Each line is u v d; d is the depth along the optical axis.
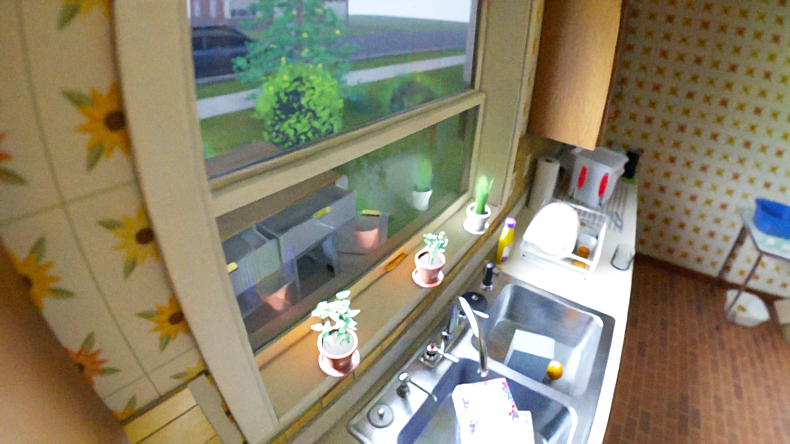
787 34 1.581
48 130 0.211
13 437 0.082
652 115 2.291
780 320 1.518
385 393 0.773
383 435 0.657
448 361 0.882
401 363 0.873
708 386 1.334
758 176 1.844
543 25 1.327
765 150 1.793
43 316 0.212
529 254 1.382
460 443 0.639
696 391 1.325
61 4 0.202
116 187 0.269
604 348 0.892
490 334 1.174
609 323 0.989
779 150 1.727
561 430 0.712
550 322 1.135
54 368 0.176
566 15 1.260
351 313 0.676
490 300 1.127
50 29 0.199
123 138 0.269
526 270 1.284
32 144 0.201
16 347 0.132
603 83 1.228
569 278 1.228
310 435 0.598
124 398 0.282
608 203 1.794
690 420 1.175
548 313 1.137
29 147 0.199
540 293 1.154
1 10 0.165
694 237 2.201
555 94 1.358
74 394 0.187
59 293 0.226
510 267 1.303
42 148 0.209
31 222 0.204
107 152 0.258
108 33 0.240
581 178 1.671
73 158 0.232
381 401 0.749
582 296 1.129
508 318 1.242
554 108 1.372
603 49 1.201
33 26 0.187
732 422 1.094
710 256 2.129
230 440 0.427
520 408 0.812
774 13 1.611
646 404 1.324
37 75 0.197
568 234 1.244
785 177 1.715
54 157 0.218
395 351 0.852
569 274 1.251
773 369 1.306
